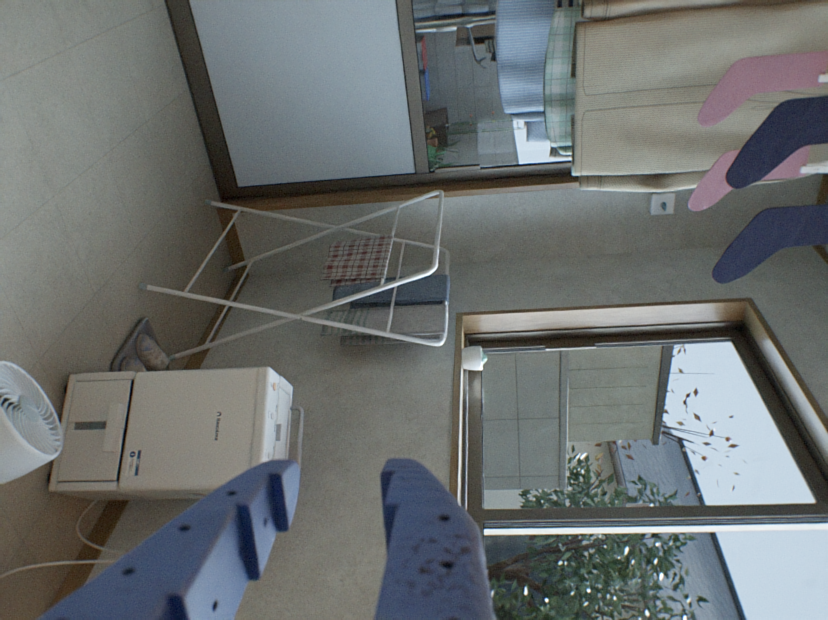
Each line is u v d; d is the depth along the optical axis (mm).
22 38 1672
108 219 2016
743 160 1015
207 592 89
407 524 94
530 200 2694
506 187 2660
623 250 2781
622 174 1547
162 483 1623
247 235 2881
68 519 1755
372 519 1783
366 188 2791
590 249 2791
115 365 1976
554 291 2604
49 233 1741
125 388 1728
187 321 2499
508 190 2665
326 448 2026
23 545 1584
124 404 1712
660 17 1361
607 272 2675
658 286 2551
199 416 1674
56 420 1368
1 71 1593
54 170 1774
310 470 1958
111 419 1675
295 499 118
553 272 2721
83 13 1937
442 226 2787
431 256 2867
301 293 2809
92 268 1922
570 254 2811
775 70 1187
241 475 109
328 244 2874
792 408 2042
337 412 2157
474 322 2527
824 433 1852
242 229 2867
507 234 2783
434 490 102
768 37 1365
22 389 1296
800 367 2084
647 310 2440
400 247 2855
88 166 1927
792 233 1074
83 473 1658
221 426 1656
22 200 1646
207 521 97
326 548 1722
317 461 1985
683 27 1364
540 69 1900
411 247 2851
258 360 2444
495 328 2534
